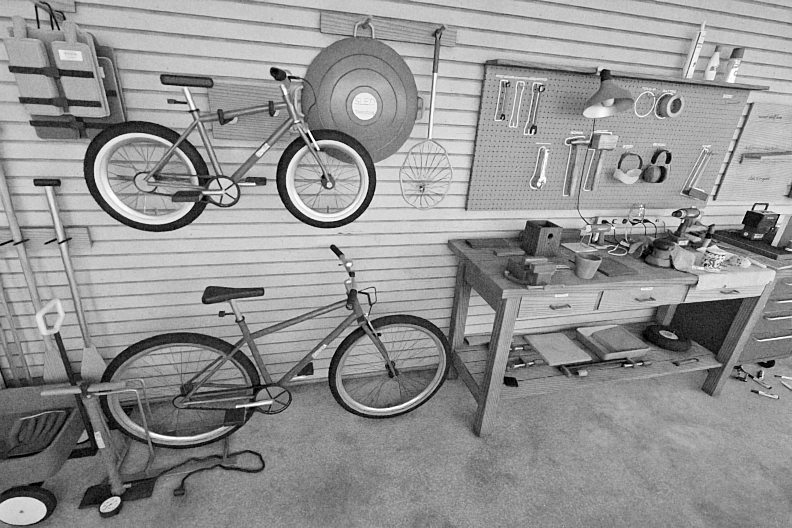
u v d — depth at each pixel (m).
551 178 2.120
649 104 2.092
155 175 1.427
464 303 2.193
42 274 1.699
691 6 1.960
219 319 1.990
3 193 1.506
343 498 1.652
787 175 2.583
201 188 1.428
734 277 1.920
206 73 1.554
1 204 1.556
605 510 1.676
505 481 1.775
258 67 1.595
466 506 1.653
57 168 1.557
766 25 2.117
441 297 2.284
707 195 2.386
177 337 1.587
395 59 1.661
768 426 2.202
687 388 2.467
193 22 1.482
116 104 1.455
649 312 2.809
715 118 2.238
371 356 2.332
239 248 1.867
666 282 1.822
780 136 2.431
